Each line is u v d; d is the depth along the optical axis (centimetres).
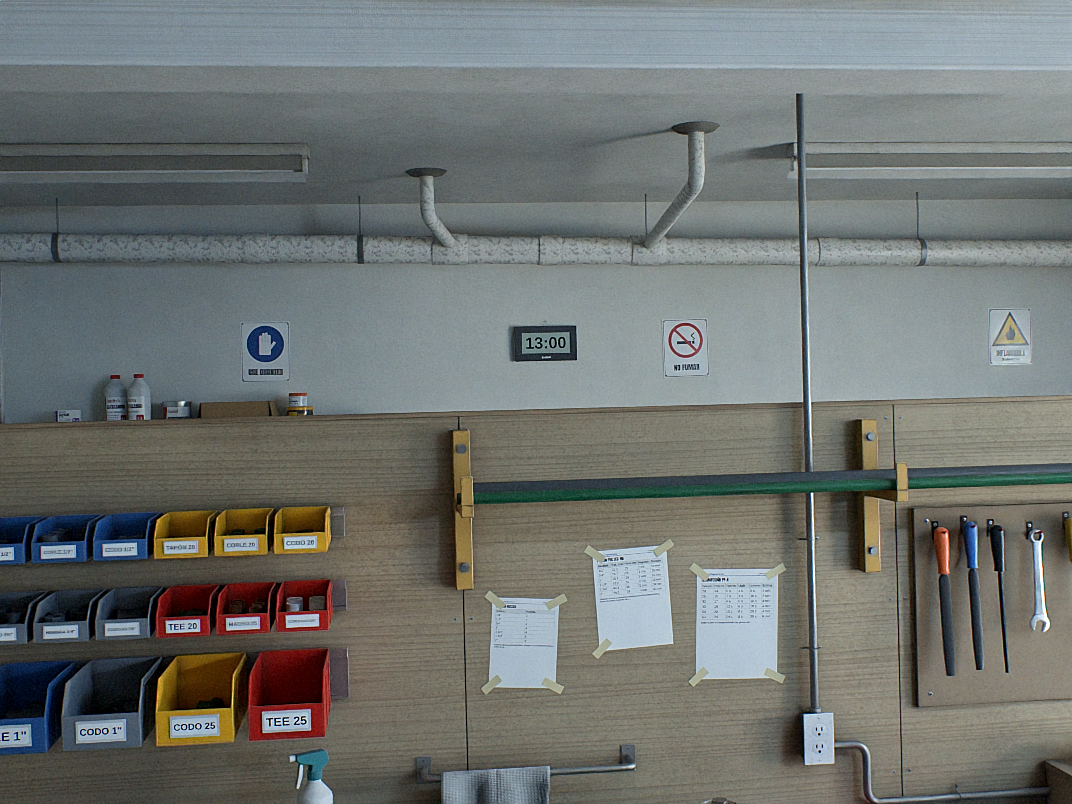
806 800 275.3
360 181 441.8
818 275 514.3
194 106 324.6
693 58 232.1
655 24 231.3
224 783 260.7
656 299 506.4
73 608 255.2
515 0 228.2
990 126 375.2
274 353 488.4
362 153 391.9
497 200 492.4
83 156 365.2
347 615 263.6
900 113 354.2
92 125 343.4
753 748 273.9
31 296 478.0
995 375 523.3
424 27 226.3
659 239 456.0
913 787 278.2
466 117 345.3
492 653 267.1
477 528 266.7
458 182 449.0
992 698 278.6
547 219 501.1
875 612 277.1
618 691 270.4
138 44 220.5
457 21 227.0
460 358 497.2
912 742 278.1
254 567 261.3
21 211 477.5
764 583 274.0
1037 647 279.8
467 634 266.5
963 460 279.4
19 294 477.5
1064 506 280.5
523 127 360.0
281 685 260.1
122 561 258.2
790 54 234.3
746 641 273.6
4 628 238.0
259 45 222.9
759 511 273.9
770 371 512.0
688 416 272.0
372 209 493.0
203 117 337.2
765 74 238.4
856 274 516.1
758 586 273.9
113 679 256.1
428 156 399.5
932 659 277.0
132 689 256.6
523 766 268.0
